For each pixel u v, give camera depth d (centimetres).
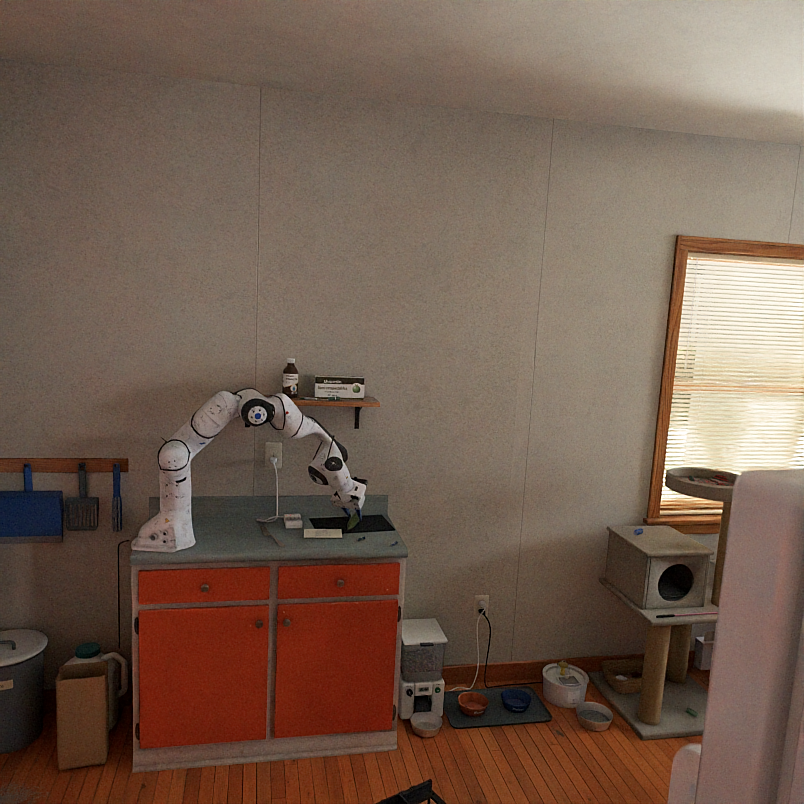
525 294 302.5
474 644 324.3
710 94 250.9
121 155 262.3
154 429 280.4
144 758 256.4
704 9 181.4
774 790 38.5
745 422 337.6
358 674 267.2
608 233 305.7
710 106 265.3
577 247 303.9
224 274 276.4
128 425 278.2
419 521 309.3
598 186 301.4
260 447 290.1
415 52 223.2
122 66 252.1
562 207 299.7
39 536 274.6
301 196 277.6
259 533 271.7
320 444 278.7
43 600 282.3
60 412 272.3
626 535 310.6
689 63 221.0
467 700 309.1
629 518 330.2
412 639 291.6
